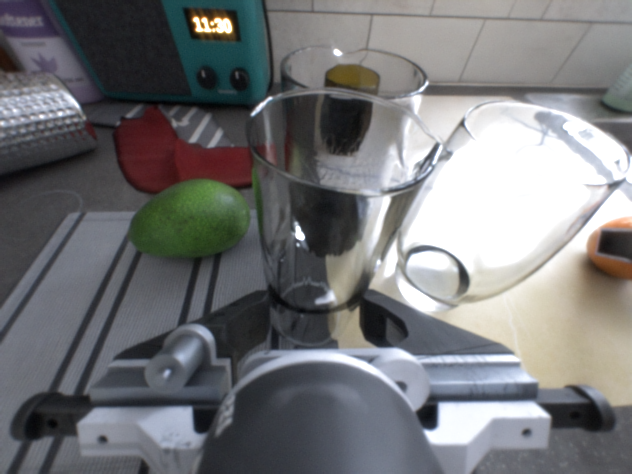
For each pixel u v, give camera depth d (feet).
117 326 0.670
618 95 1.537
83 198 0.959
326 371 0.186
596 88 1.791
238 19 1.061
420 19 1.446
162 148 1.136
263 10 1.251
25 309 0.687
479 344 0.317
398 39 1.513
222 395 0.267
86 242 0.826
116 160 1.103
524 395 0.263
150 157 1.087
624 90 1.510
